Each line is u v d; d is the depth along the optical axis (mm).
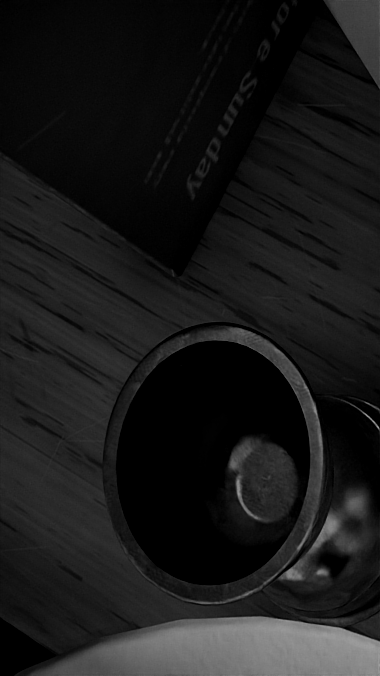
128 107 355
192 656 82
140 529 317
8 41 304
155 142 373
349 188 412
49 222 430
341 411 374
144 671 82
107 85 343
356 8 312
